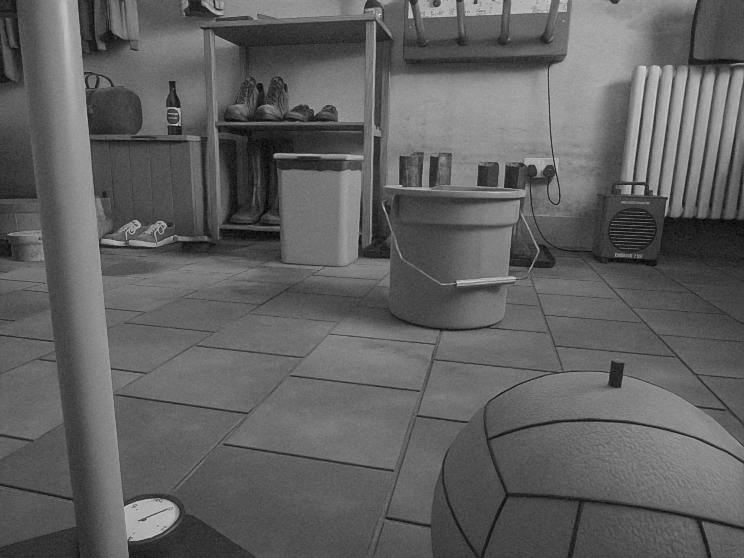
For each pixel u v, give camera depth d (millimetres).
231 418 727
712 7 1901
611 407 302
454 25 2172
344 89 2454
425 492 571
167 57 2634
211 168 2294
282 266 1797
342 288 1497
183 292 1416
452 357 976
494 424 331
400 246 1157
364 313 1252
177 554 454
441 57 2211
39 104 317
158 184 2306
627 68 2160
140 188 2331
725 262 2048
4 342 1006
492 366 935
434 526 344
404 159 2121
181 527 467
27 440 664
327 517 527
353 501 553
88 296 350
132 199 2354
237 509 537
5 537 488
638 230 1937
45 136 321
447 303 1114
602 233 1973
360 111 2458
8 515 519
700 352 1026
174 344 1015
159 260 1862
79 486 375
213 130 2255
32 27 307
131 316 1190
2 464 605
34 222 2213
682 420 296
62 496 552
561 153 2288
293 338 1063
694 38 1927
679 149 2086
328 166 1718
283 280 1585
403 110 2411
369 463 625
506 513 285
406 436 695
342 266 1799
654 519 255
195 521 496
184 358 945
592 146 2253
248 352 981
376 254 1985
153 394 797
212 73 2205
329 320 1190
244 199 2636
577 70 2205
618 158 2240
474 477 314
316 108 2503
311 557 473
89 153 343
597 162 2263
